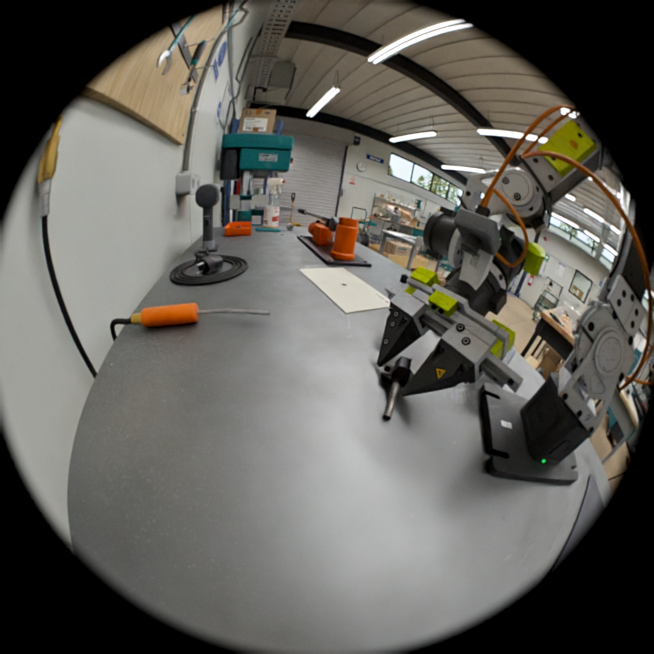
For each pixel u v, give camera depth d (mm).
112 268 216
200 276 359
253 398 172
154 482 86
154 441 112
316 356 231
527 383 223
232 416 153
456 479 118
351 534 87
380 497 111
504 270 153
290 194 4497
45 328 72
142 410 130
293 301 331
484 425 164
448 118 2046
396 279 511
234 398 168
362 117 3223
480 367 141
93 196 120
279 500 104
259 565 61
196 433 131
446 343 159
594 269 1904
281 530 86
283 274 425
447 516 91
